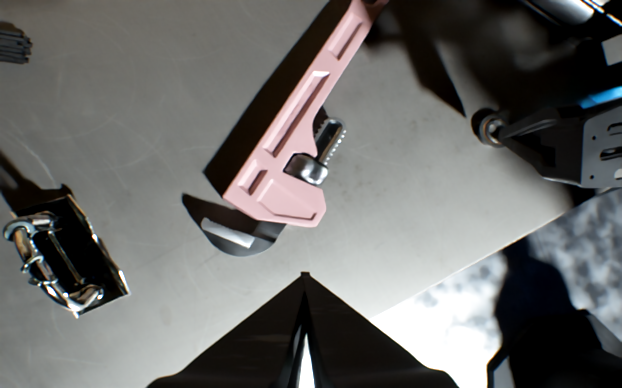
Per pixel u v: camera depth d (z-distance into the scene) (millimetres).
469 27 368
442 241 346
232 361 85
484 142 357
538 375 468
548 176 236
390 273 330
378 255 327
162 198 281
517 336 484
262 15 310
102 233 268
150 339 273
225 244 274
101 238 268
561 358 468
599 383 418
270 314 106
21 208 255
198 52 294
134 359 270
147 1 285
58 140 264
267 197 282
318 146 297
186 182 286
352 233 322
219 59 298
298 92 295
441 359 454
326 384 82
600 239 536
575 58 404
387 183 334
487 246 360
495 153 368
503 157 371
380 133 334
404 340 441
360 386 69
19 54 252
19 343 251
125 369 268
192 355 281
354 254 321
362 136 329
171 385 70
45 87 263
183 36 291
